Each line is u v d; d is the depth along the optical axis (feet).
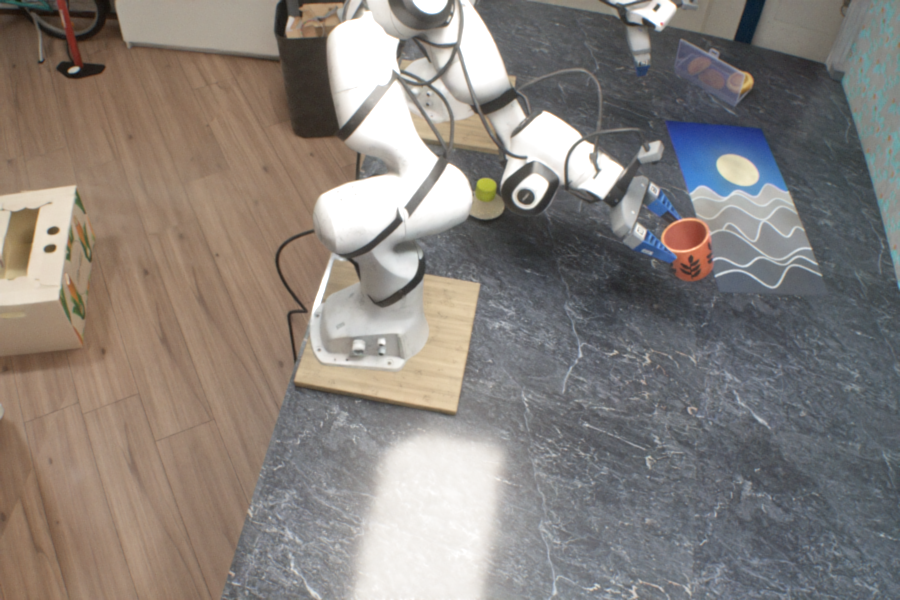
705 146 6.215
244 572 4.137
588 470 4.529
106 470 7.429
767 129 6.411
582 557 4.216
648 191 4.551
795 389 4.863
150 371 8.107
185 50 11.412
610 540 4.274
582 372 4.924
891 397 4.826
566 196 5.824
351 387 4.771
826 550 4.202
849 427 4.693
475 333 5.084
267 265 8.962
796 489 4.442
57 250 7.917
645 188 4.516
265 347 8.313
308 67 9.236
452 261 5.430
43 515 7.117
